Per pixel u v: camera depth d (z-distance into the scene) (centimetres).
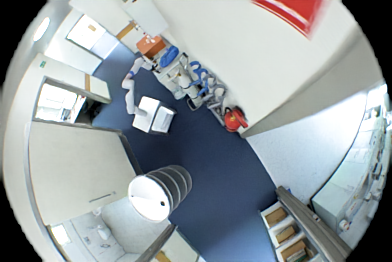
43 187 44.4
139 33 213.9
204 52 67.5
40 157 55.1
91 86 215.5
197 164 194.3
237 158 177.5
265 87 38.0
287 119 34.8
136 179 127.8
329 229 27.4
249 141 174.3
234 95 80.1
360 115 83.5
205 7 26.7
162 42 128.9
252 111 68.1
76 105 226.0
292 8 7.3
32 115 53.6
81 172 107.7
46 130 75.0
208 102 173.2
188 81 129.2
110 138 196.8
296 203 91.0
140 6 48.5
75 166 103.1
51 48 111.2
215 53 55.1
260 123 64.5
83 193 93.6
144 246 212.9
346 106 108.1
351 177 60.6
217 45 46.0
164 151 212.9
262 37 21.1
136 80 251.1
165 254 125.5
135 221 223.4
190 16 39.8
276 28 15.0
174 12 46.7
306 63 14.8
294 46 14.7
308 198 130.2
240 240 157.5
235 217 167.3
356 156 68.0
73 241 118.1
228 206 173.2
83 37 328.0
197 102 191.3
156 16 64.2
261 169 165.0
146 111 154.3
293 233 75.4
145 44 131.2
